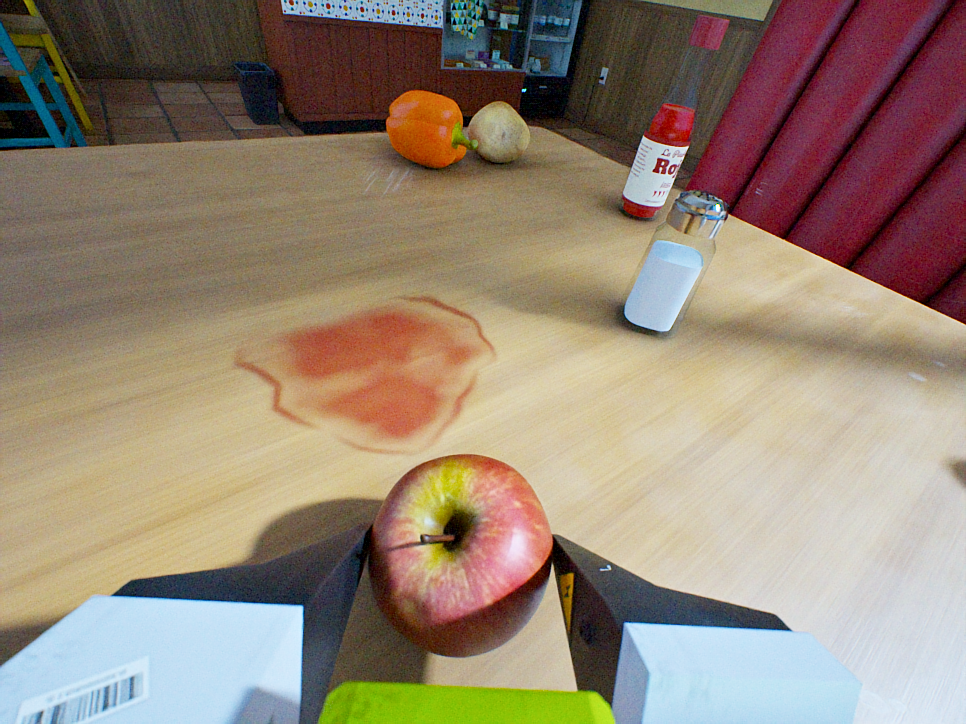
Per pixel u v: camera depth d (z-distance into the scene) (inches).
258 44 137.49
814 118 32.30
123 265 11.05
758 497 8.19
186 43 127.88
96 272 10.69
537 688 5.52
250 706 2.28
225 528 6.51
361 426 8.21
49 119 64.65
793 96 33.51
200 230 12.80
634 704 2.85
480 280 12.73
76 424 7.49
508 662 5.69
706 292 13.95
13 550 5.93
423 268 12.82
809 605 6.77
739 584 6.88
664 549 7.16
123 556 6.05
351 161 18.63
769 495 8.26
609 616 3.38
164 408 7.97
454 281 12.50
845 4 29.98
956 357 12.93
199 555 6.18
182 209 13.61
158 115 105.70
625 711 2.98
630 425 9.15
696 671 2.73
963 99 26.47
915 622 6.79
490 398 9.22
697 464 8.60
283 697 2.76
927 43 27.45
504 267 13.48
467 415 8.78
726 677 2.70
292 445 7.73
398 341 10.18
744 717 2.75
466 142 18.15
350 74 105.07
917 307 15.11
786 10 32.32
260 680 2.40
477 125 19.33
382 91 111.74
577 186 19.96
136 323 9.54
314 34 96.03
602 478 8.06
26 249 11.03
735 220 19.29
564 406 9.32
